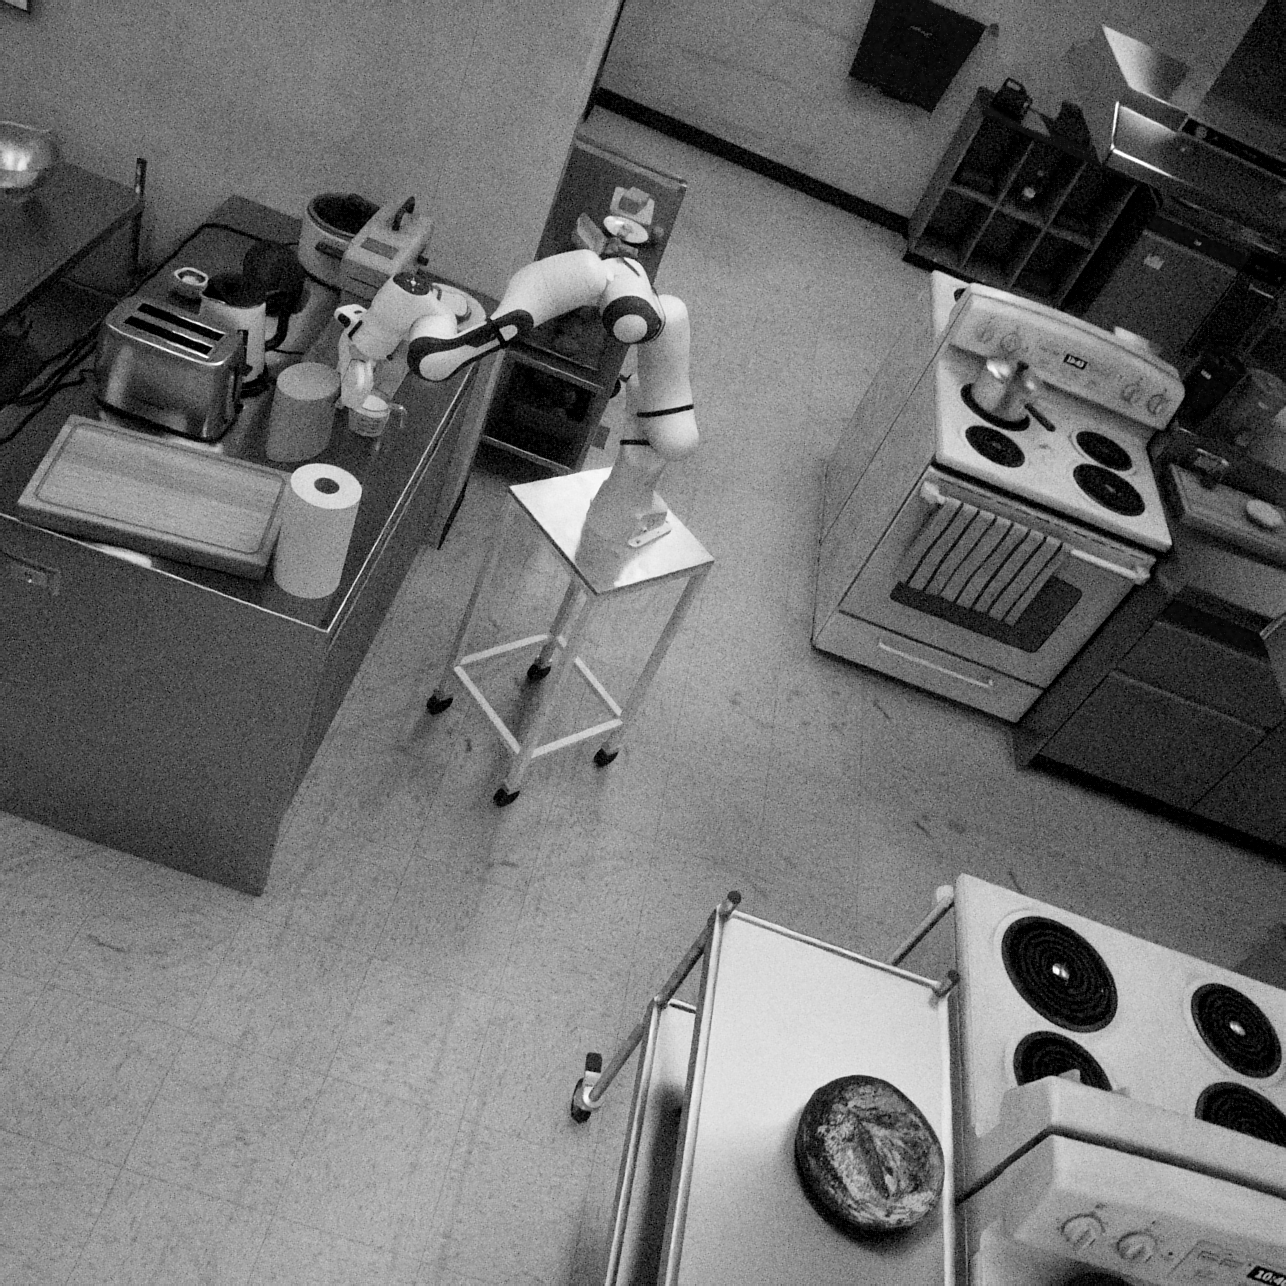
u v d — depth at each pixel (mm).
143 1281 2294
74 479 2306
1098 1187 1774
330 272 3064
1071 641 4005
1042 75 6540
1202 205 3218
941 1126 2070
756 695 3995
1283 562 3853
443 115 3056
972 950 2313
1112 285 6571
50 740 2645
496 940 3045
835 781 3843
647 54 6781
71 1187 2361
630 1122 2251
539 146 3070
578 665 3516
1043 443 3875
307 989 2797
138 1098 2515
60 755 2673
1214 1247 1799
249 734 2534
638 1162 2192
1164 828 4237
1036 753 4111
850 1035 2134
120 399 2507
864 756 3969
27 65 3129
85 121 3204
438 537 3927
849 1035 2133
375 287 2654
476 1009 2902
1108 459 3924
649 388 2643
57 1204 2333
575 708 3678
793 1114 1992
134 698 2515
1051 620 3996
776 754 3836
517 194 3158
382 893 3029
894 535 3842
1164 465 4039
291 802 2992
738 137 6995
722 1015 2073
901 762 4010
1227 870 4197
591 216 3980
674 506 4570
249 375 2684
